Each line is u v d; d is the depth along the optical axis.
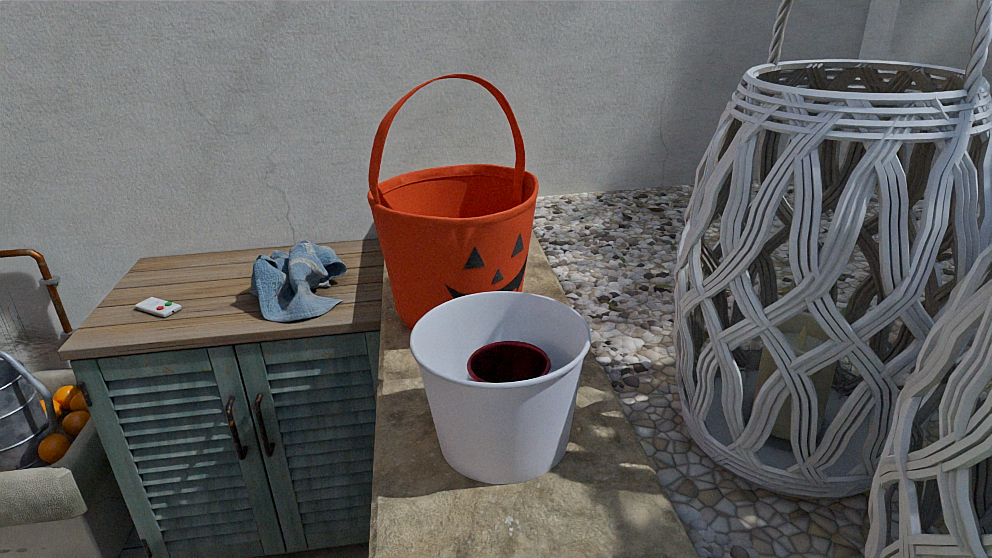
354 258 1.411
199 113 1.344
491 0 1.323
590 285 1.095
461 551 0.575
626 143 1.499
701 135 1.515
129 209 1.412
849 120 0.498
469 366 0.675
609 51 1.401
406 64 1.356
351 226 1.498
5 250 1.398
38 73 1.270
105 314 1.217
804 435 0.594
